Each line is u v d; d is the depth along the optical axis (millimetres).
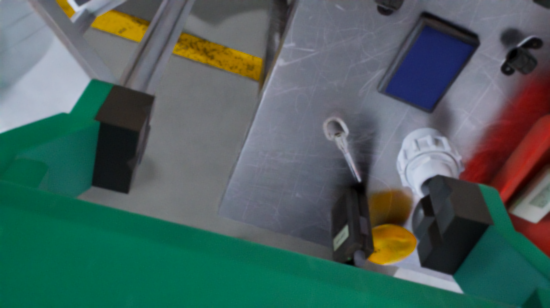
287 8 1427
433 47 662
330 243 877
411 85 693
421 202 141
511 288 119
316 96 724
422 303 85
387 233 809
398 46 678
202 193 2045
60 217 78
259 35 1672
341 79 708
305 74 706
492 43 669
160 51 911
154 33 925
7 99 713
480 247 125
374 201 822
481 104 719
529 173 773
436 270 132
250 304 76
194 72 1756
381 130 749
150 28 964
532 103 714
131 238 78
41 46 666
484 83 701
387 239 805
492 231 122
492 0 639
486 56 680
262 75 1117
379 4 617
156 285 74
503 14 648
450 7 646
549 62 680
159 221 84
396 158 775
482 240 124
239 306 75
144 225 82
